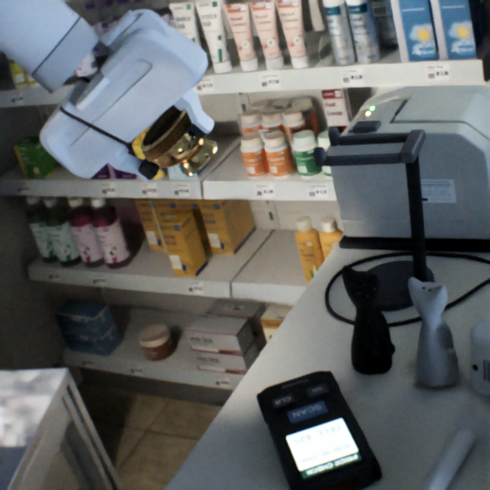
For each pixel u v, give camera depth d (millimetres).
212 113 2208
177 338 2454
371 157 901
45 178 2198
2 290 2304
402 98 1116
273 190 1906
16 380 1052
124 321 2589
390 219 1065
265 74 1787
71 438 1072
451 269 1012
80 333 2433
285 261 2131
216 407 2371
